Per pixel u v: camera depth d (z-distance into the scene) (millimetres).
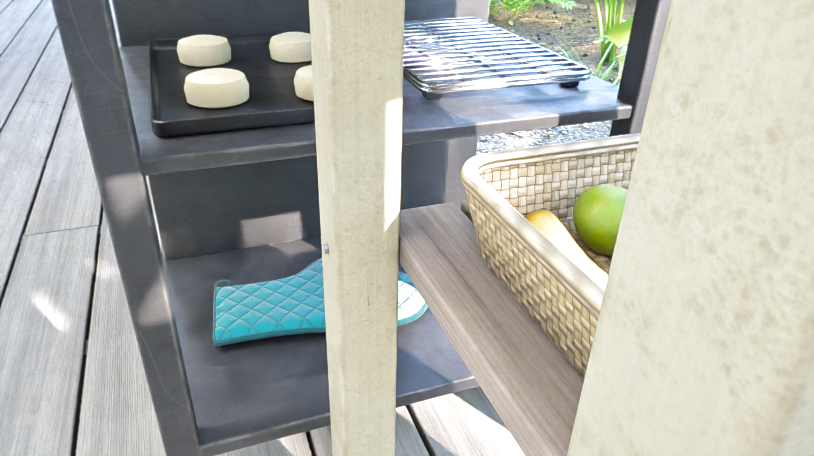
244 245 998
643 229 130
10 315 1026
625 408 146
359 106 394
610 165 470
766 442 109
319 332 805
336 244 440
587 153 456
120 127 467
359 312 476
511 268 378
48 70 2251
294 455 795
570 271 305
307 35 738
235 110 584
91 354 949
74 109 1900
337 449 577
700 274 117
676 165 118
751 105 101
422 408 871
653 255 128
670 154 119
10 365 924
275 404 711
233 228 977
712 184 111
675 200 120
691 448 126
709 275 115
